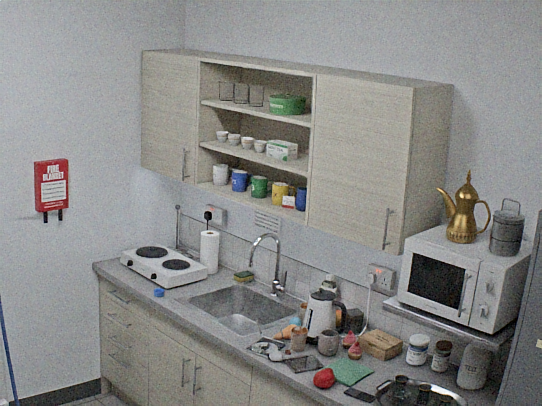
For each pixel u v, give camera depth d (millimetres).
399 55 2897
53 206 3718
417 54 2817
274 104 3177
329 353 2852
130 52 3921
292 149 3207
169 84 3749
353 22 3092
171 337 3445
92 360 4074
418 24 2797
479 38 2552
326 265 3339
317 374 2597
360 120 2719
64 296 3897
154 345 3582
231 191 3489
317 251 3385
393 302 2547
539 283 1936
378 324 3062
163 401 3561
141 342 3689
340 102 2799
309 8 3306
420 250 2432
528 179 2407
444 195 2500
